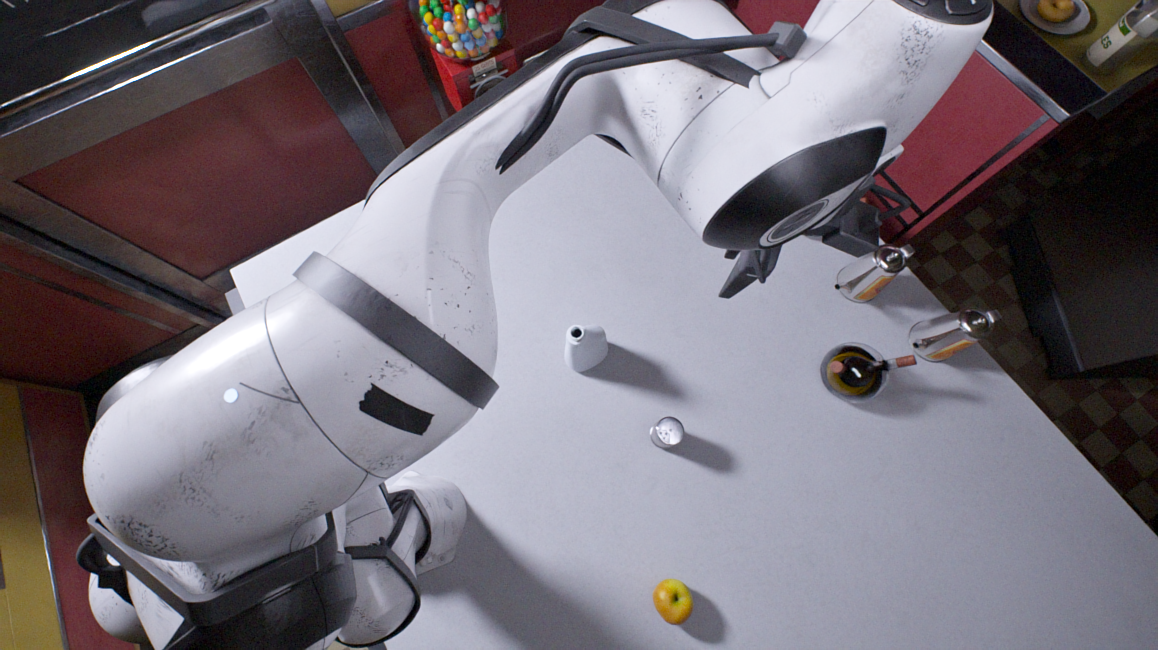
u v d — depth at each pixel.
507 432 0.955
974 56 0.934
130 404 0.200
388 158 1.622
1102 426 1.667
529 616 0.850
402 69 1.327
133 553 0.235
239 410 0.190
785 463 0.921
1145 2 1.263
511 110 0.262
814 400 0.958
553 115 0.256
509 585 0.867
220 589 0.223
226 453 0.189
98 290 1.420
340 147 1.500
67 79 0.942
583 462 0.932
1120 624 0.816
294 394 0.193
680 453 0.932
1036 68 0.878
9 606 1.201
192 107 1.178
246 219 1.547
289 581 0.245
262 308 0.212
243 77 1.169
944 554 0.861
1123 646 0.806
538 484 0.922
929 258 1.895
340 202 1.694
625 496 0.910
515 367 0.998
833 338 0.998
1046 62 0.882
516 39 1.434
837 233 0.403
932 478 0.904
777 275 1.048
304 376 0.193
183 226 1.448
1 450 1.371
